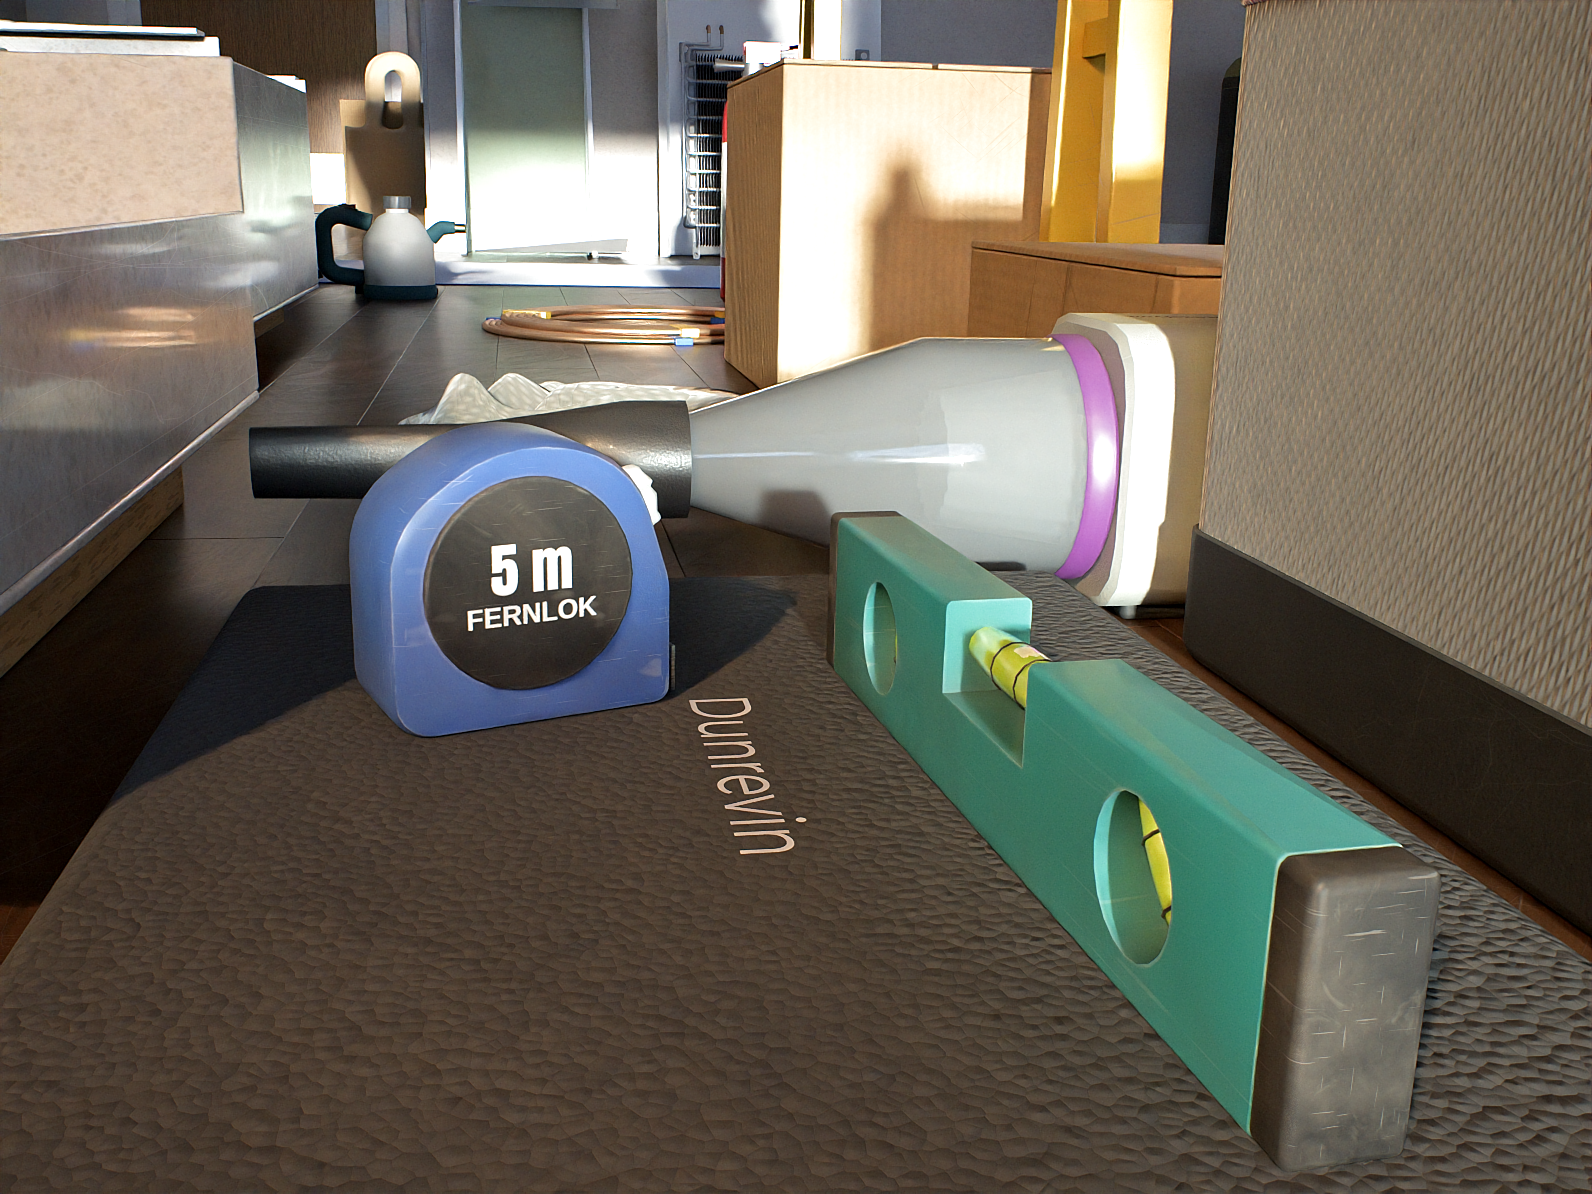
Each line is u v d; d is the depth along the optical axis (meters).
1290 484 0.453
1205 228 3.758
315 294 2.084
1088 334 0.569
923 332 1.128
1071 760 0.261
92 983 0.244
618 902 0.275
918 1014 0.240
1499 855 0.356
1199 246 0.905
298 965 0.251
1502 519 0.355
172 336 0.538
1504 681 0.356
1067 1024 0.238
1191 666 0.518
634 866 0.290
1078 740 0.258
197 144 0.678
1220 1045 0.216
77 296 0.424
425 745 0.350
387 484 0.357
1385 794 0.410
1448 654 0.377
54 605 0.531
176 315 0.545
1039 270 0.801
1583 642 0.329
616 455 0.536
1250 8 0.471
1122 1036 0.235
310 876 0.283
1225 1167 0.204
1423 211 0.384
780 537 0.695
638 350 1.471
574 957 0.255
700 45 3.310
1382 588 0.406
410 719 0.349
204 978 0.246
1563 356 0.333
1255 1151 0.208
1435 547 0.382
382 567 0.340
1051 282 0.783
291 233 1.463
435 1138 0.206
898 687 0.354
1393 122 0.396
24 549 0.371
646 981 0.248
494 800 0.319
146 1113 0.210
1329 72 0.426
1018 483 0.557
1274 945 0.201
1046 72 1.096
